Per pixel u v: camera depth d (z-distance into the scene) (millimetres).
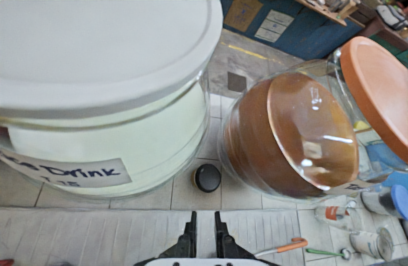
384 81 150
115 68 65
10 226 272
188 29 87
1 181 290
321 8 1711
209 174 327
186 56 79
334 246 488
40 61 55
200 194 408
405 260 1346
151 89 67
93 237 306
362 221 567
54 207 304
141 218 345
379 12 1927
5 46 52
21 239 271
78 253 290
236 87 1852
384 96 144
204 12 100
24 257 265
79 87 57
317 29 2095
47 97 52
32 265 265
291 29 2125
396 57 2245
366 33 2008
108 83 61
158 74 70
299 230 462
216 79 1795
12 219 276
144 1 74
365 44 191
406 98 145
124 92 62
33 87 52
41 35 55
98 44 62
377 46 201
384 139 139
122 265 305
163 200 375
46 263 271
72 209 307
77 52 59
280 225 448
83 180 116
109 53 64
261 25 2095
